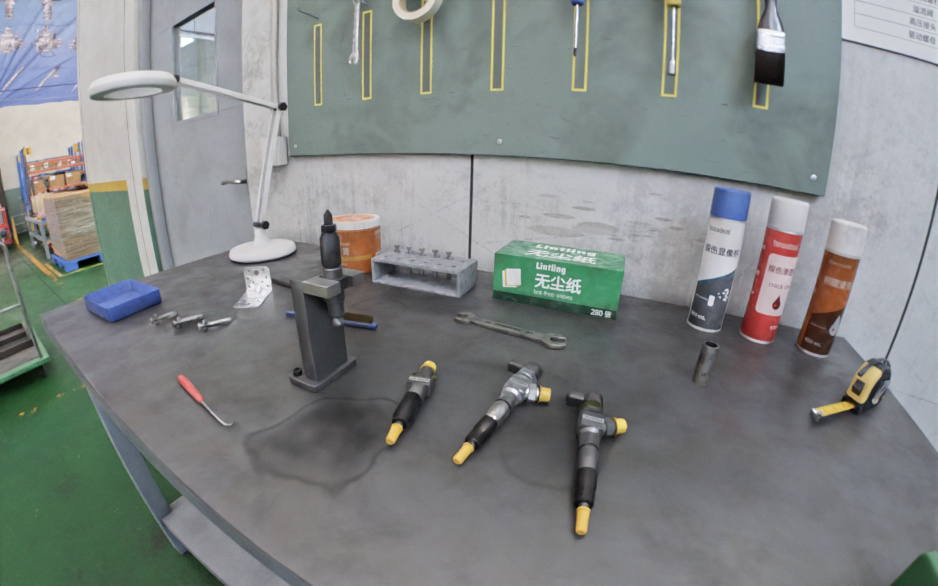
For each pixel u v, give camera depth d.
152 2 1.285
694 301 0.621
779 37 0.448
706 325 0.605
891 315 0.530
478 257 0.913
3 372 1.361
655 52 0.590
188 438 0.345
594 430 0.356
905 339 0.522
